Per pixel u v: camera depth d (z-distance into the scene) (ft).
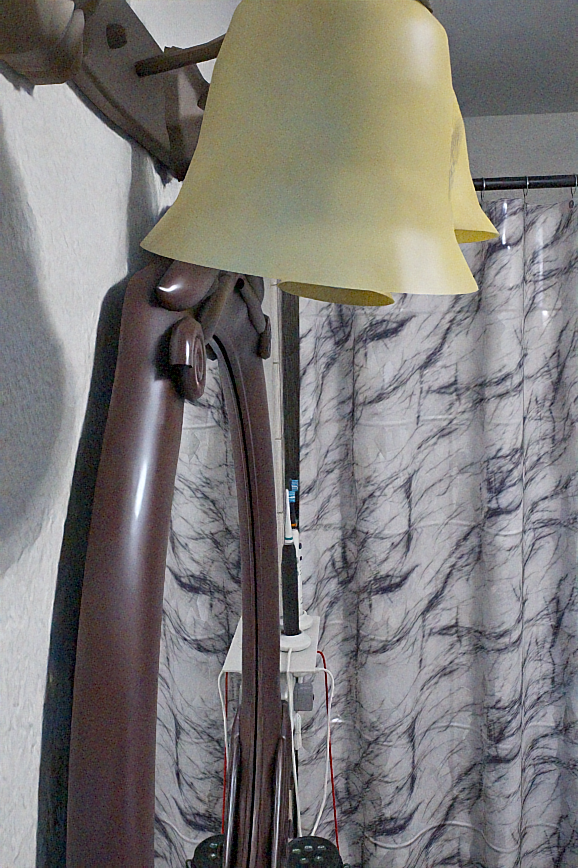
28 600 1.311
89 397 1.633
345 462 5.858
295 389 7.127
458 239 2.063
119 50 1.703
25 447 1.309
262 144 1.014
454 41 5.554
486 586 5.608
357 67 0.982
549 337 5.664
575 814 5.701
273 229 1.000
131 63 1.797
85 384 1.610
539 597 5.847
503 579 5.507
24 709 1.287
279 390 5.526
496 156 7.804
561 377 5.618
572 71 6.347
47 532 1.397
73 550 1.525
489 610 5.593
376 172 1.010
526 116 7.732
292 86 0.991
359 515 5.685
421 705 5.843
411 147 1.029
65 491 1.488
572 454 5.529
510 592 5.516
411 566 5.680
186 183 1.115
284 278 0.977
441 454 5.760
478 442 5.624
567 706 5.731
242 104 1.026
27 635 1.304
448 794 5.986
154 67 1.819
